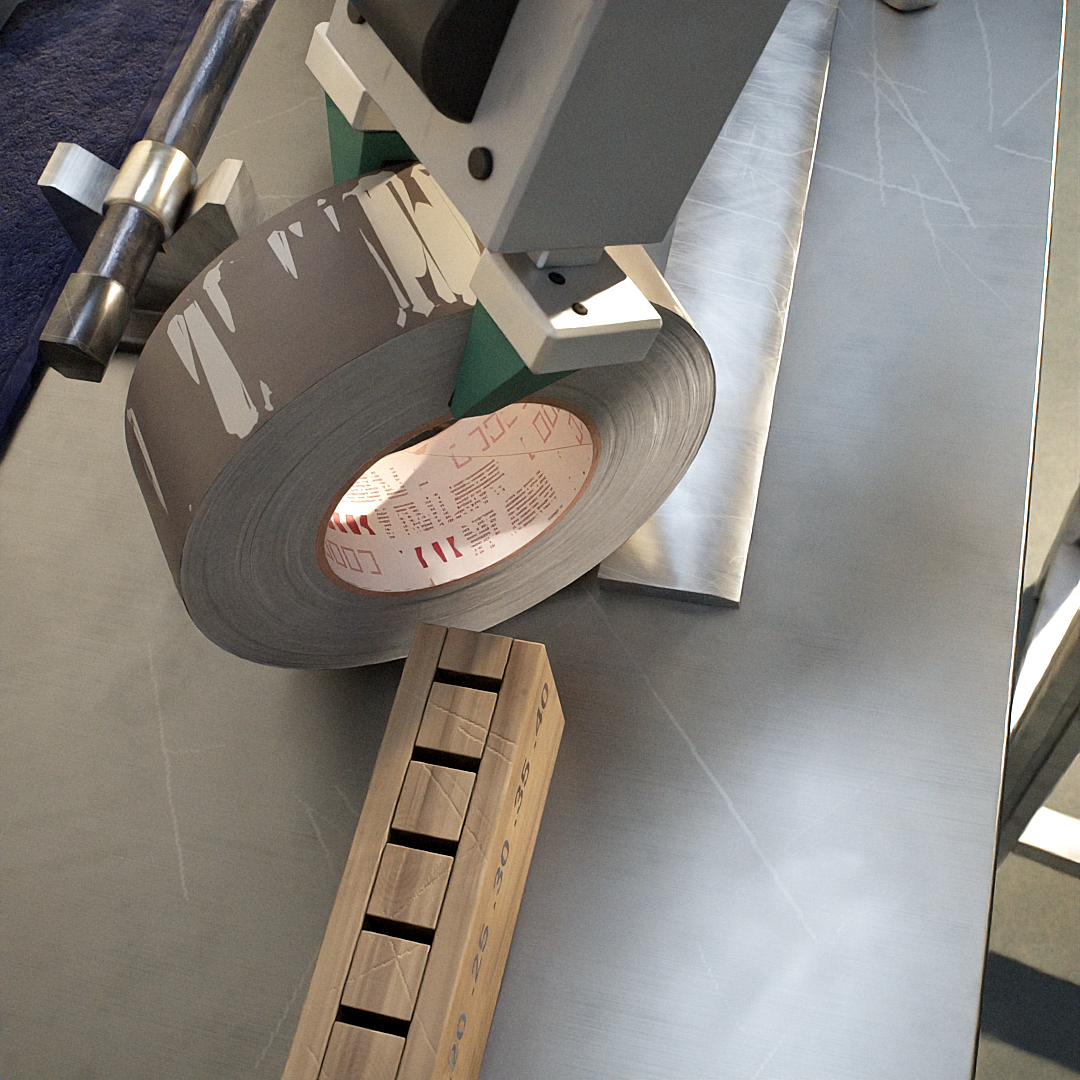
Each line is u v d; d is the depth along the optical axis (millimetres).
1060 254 1559
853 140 491
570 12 229
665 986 360
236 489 305
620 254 324
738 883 371
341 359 288
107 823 397
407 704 346
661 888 372
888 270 462
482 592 394
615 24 229
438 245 299
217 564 325
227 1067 361
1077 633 792
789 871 371
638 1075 350
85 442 462
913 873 367
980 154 482
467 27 237
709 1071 349
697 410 366
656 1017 357
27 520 449
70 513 449
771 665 400
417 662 351
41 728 413
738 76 256
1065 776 1277
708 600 407
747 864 373
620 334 272
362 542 377
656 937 366
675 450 378
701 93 254
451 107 250
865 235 470
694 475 423
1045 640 1197
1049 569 1265
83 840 395
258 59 542
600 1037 356
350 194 307
